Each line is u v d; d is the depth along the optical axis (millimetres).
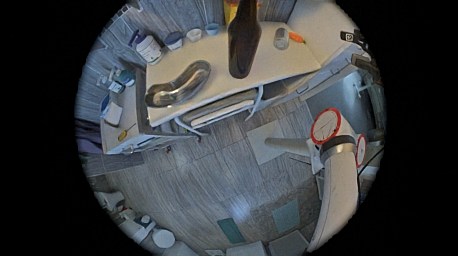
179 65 334
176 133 617
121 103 343
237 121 1160
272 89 951
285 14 336
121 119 330
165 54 347
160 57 327
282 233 861
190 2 203
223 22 356
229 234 882
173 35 295
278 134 1124
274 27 382
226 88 318
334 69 456
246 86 322
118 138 299
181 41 325
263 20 383
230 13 243
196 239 845
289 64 339
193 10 245
